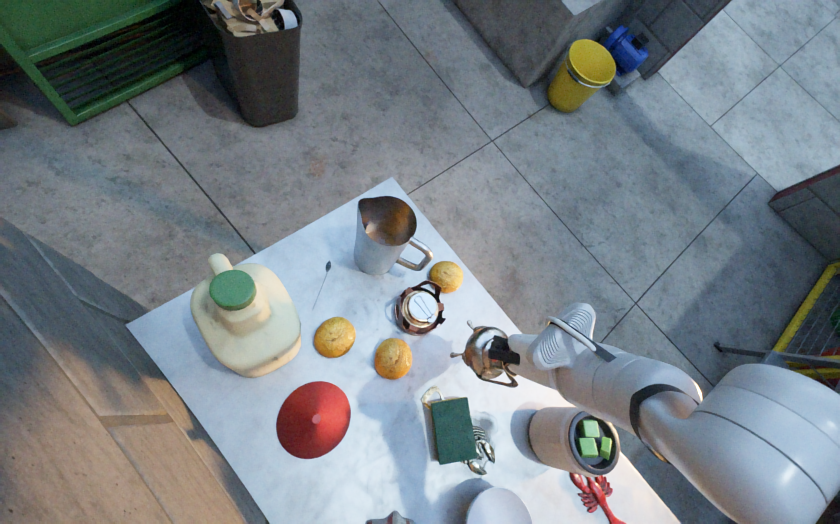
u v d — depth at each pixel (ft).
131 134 5.420
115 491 1.014
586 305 1.420
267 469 2.157
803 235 8.687
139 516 1.034
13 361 1.031
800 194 8.334
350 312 2.550
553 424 2.384
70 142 5.185
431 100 7.152
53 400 1.055
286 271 2.522
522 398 2.699
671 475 6.030
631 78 8.610
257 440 2.185
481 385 2.644
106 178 5.153
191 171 5.471
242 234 5.374
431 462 2.397
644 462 5.974
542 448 2.461
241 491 2.011
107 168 5.196
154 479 1.241
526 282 6.441
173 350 2.216
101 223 4.966
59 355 1.263
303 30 6.811
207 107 5.849
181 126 5.645
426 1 7.919
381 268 2.549
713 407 0.942
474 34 8.028
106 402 1.309
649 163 8.250
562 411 2.415
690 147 8.760
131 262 4.908
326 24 7.000
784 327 7.693
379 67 7.044
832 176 7.880
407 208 2.331
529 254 6.649
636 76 8.676
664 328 6.925
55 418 1.007
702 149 8.842
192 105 5.794
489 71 7.822
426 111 7.035
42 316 1.366
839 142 10.221
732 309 7.504
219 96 5.961
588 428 2.281
